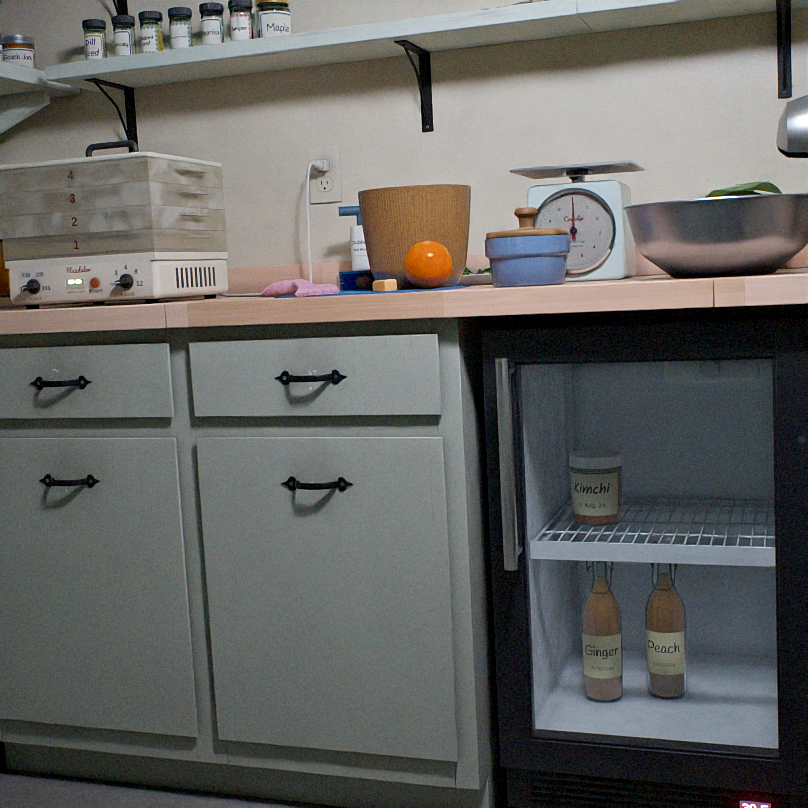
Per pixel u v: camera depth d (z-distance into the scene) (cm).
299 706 189.2
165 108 246.1
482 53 222.5
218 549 190.5
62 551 200.8
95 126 252.2
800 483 162.2
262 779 200.6
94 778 212.4
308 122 235.9
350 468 180.9
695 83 210.4
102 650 200.7
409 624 181.0
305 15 233.2
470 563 178.5
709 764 171.5
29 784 211.6
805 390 160.4
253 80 238.7
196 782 205.2
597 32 214.4
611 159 217.0
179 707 196.9
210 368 186.8
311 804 197.6
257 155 240.5
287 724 190.4
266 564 188.0
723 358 163.9
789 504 163.0
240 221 243.7
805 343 159.7
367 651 183.9
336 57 225.4
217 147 243.3
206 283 211.0
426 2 224.8
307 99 235.3
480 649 183.5
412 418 177.9
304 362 181.2
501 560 178.1
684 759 172.6
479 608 183.2
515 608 178.4
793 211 158.5
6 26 256.4
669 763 173.4
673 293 159.8
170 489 192.1
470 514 178.9
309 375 178.7
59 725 207.3
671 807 177.6
